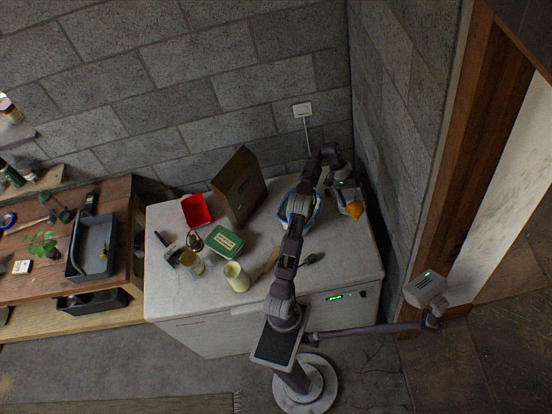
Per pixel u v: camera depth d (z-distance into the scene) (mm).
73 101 1685
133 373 2405
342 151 2211
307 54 1664
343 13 1519
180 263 1798
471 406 1959
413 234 1327
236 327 1908
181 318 1726
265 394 2207
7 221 2113
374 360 2200
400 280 1699
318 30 1572
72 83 1609
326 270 1653
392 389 2093
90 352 2531
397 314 2038
